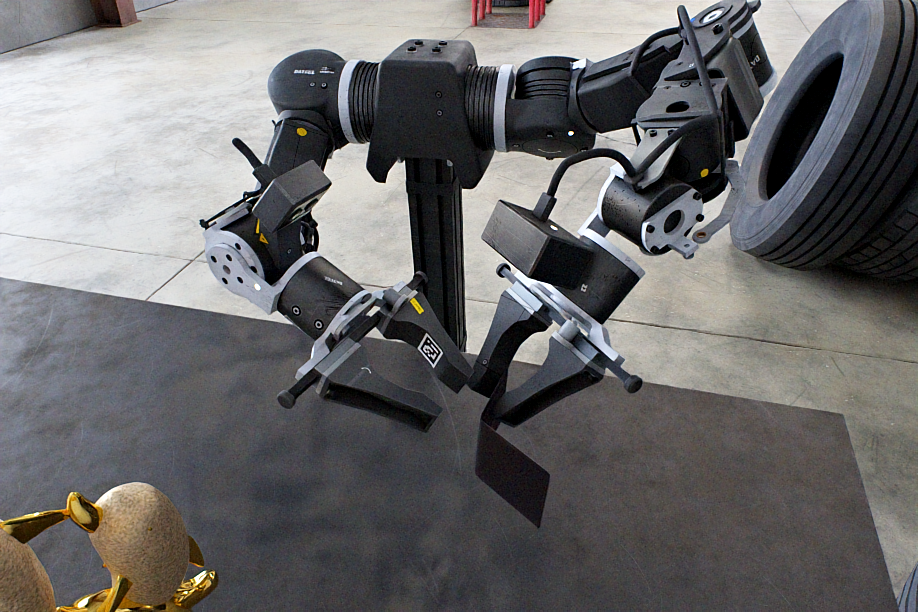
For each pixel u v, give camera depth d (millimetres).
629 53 645
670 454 692
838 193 2005
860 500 637
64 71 5424
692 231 2854
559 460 690
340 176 3461
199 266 2731
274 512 645
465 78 730
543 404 481
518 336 517
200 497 663
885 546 1554
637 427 726
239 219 494
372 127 763
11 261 2813
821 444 697
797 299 2406
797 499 640
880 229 2088
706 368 2103
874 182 1959
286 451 712
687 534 611
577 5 7090
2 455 719
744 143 3676
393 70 712
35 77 5294
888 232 2063
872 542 598
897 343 2179
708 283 2511
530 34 6028
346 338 477
